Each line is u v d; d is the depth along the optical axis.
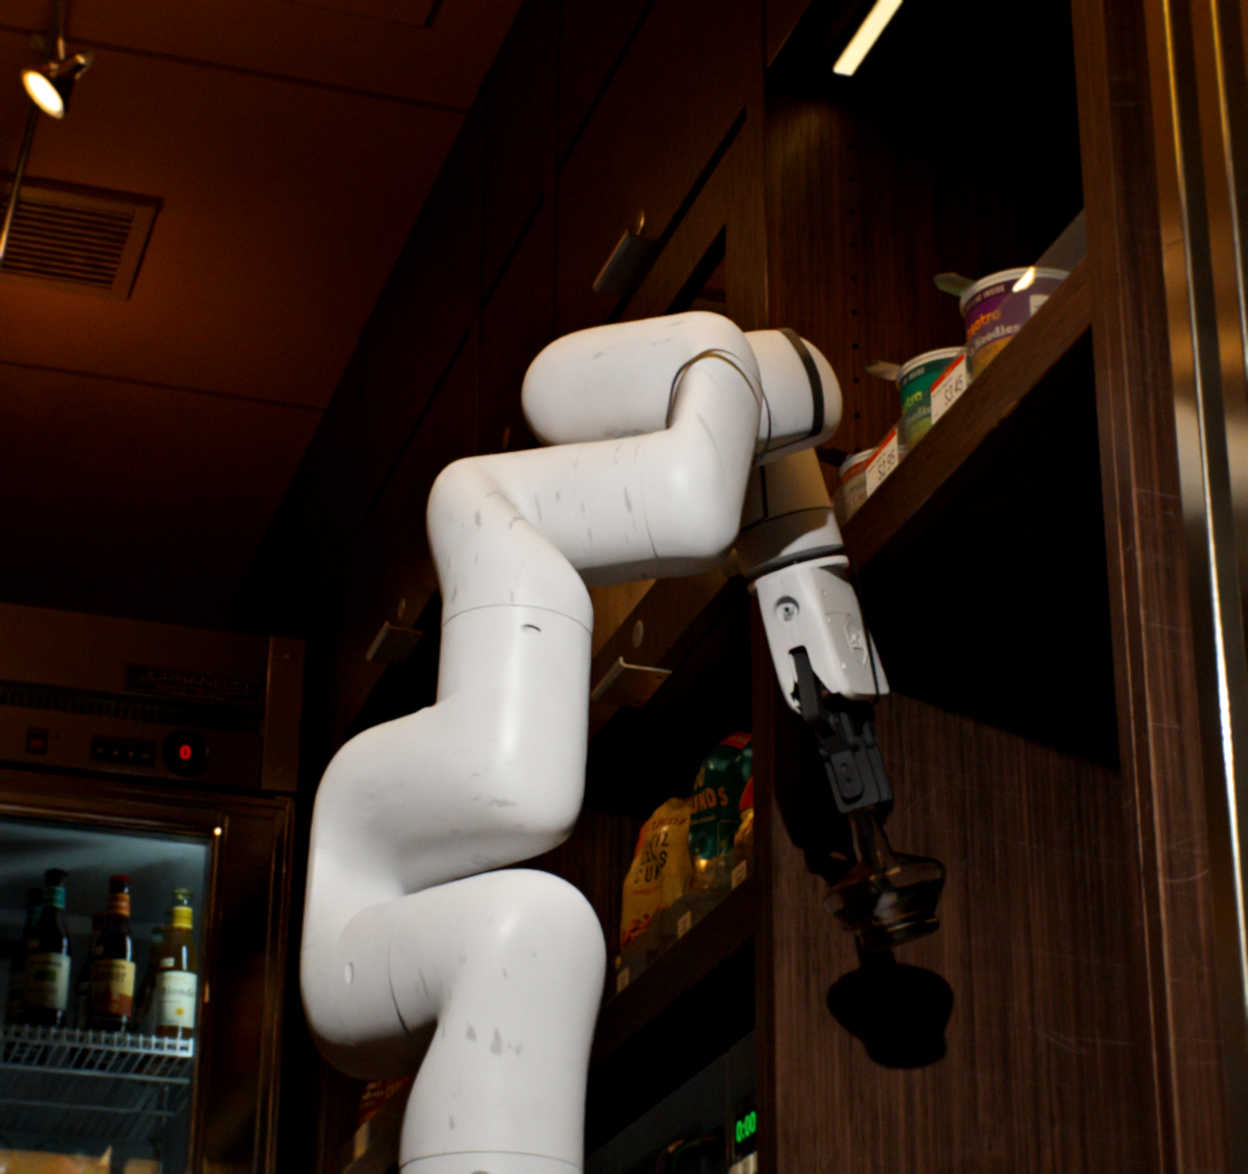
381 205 3.891
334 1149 3.702
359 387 4.147
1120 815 2.346
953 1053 2.219
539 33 3.363
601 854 2.900
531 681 1.606
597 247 2.987
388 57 3.581
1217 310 1.669
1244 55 1.679
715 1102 2.351
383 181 3.837
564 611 1.633
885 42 2.479
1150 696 1.669
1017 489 2.115
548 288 3.155
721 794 2.521
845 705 2.090
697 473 1.688
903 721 2.317
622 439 1.724
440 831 1.601
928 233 2.509
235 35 3.540
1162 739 1.660
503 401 3.297
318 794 1.650
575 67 3.176
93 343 4.235
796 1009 2.193
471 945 1.526
